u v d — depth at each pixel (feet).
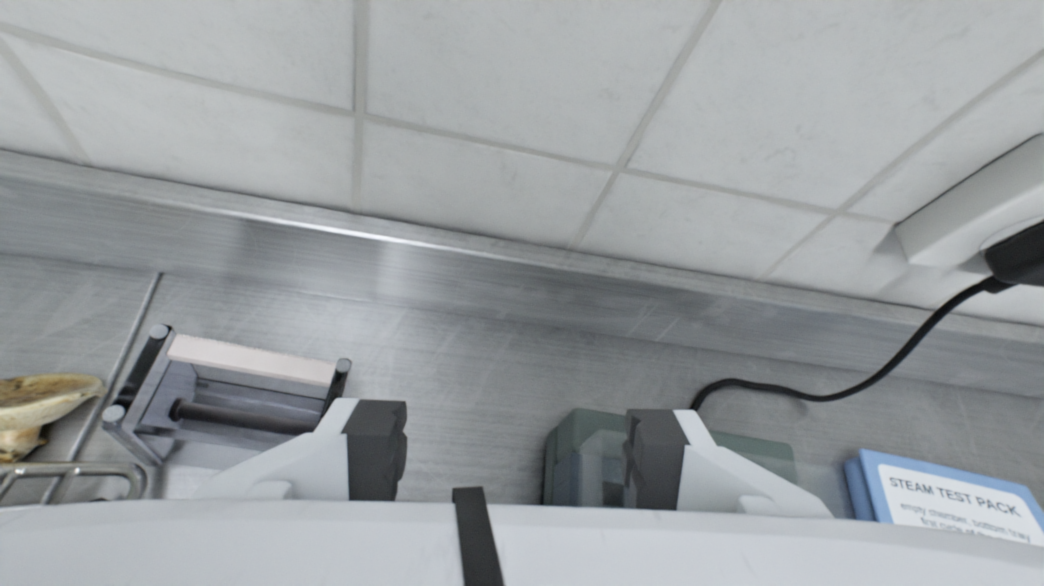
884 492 1.521
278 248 1.314
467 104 1.044
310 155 1.164
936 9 0.894
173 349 1.096
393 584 0.220
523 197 1.255
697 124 1.073
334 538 0.241
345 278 1.416
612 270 1.393
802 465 1.604
